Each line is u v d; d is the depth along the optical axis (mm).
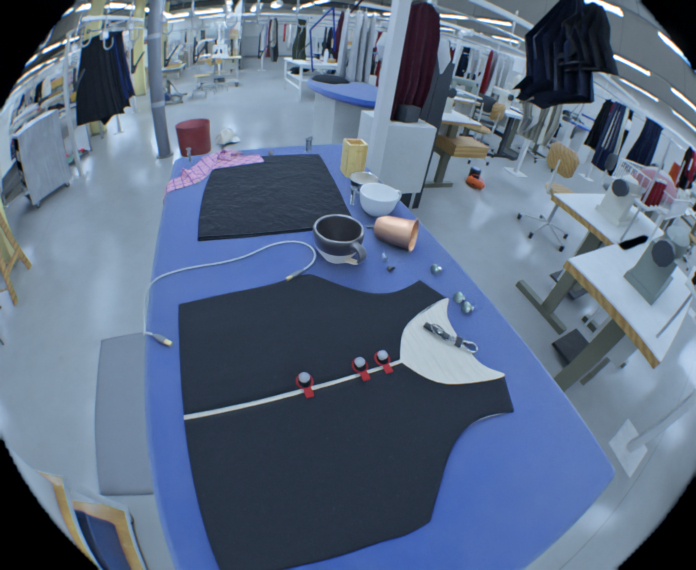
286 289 578
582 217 1421
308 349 486
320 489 329
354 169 967
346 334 518
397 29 871
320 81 2520
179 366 426
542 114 2886
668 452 1061
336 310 554
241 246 657
